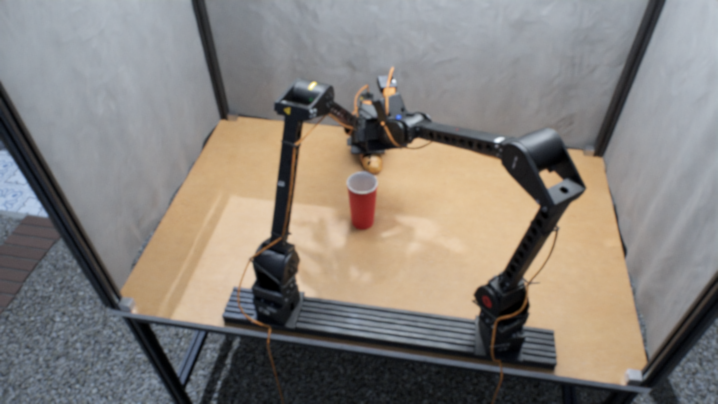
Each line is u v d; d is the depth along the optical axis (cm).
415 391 199.0
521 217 160.9
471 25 158.2
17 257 244.9
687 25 126.9
